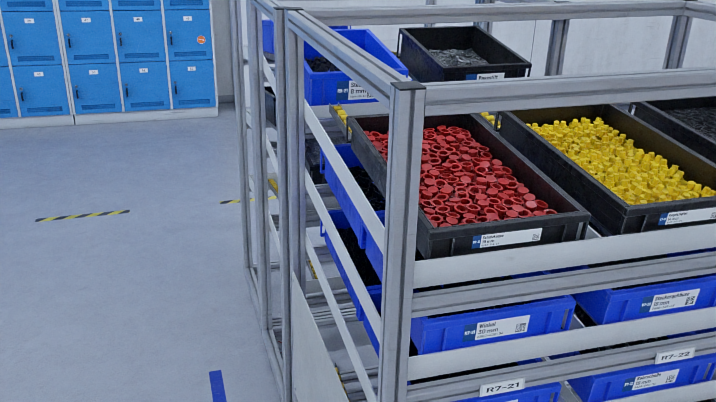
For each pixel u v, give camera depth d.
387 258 1.063
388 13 1.699
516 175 1.365
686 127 1.533
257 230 2.596
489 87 0.970
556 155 1.375
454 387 1.190
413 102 0.955
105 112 5.755
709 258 1.254
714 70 1.089
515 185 1.318
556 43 2.052
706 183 1.377
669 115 1.594
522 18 1.811
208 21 5.678
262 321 2.708
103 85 5.637
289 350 2.225
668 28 7.611
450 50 2.384
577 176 1.313
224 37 6.246
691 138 1.534
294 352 1.991
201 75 5.835
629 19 7.421
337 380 1.468
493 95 0.976
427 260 1.100
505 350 1.230
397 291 1.064
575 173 1.318
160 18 5.561
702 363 1.398
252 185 2.905
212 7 6.114
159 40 5.625
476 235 1.124
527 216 1.202
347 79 1.945
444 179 1.321
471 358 1.214
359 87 1.968
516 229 1.128
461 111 0.972
